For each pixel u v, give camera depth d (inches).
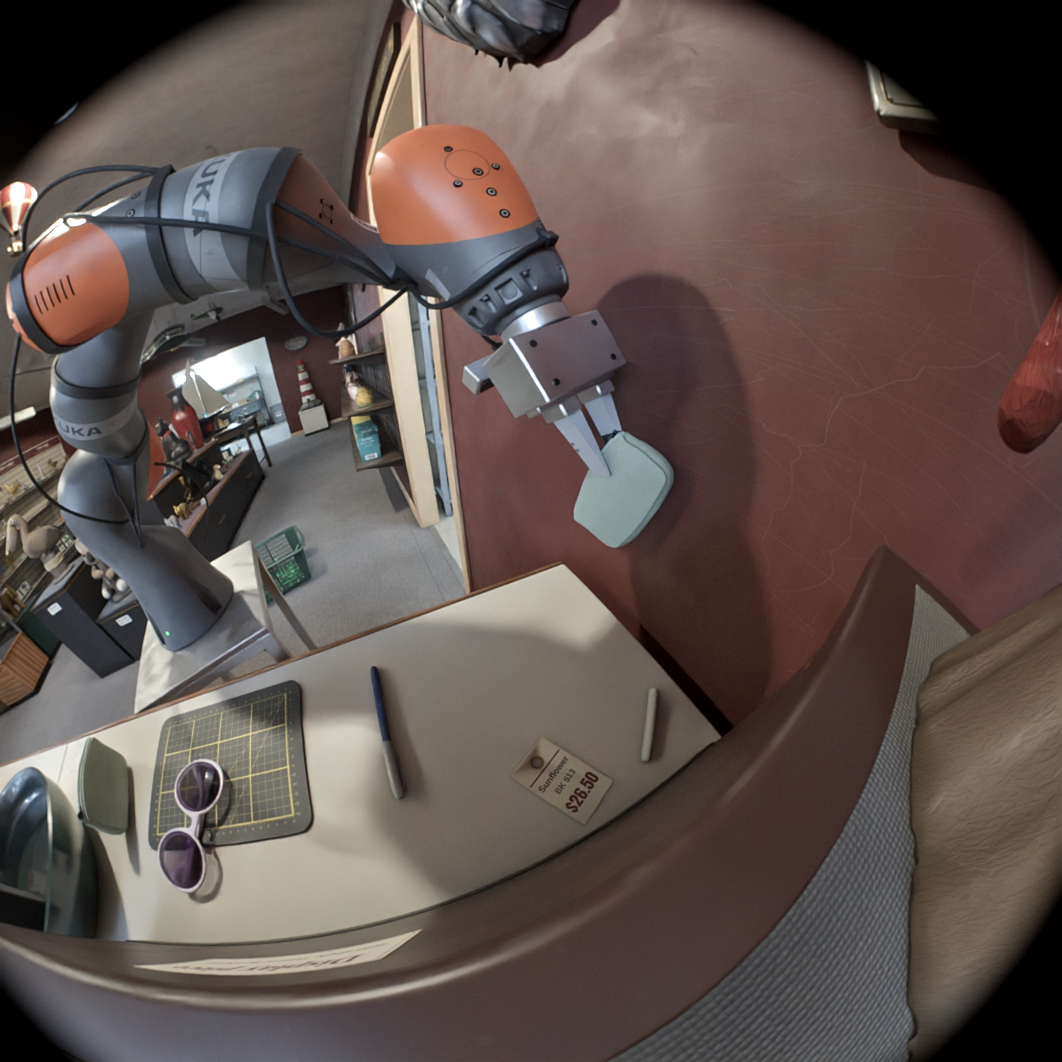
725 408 7.31
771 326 4.76
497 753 10.30
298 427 187.85
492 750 10.39
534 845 7.87
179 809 7.11
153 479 14.25
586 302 9.90
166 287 3.91
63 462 71.24
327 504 94.83
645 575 13.77
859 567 5.03
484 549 36.00
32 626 36.16
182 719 10.19
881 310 2.14
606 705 11.40
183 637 17.94
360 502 93.19
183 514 60.77
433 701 11.90
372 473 110.68
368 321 8.06
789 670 7.78
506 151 7.09
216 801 7.43
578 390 9.21
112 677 42.94
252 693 11.70
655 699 10.95
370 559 70.84
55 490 64.93
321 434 177.10
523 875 5.99
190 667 16.85
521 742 10.57
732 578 9.37
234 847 6.77
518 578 16.93
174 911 4.08
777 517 7.10
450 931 2.59
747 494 7.82
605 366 8.64
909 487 3.28
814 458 5.42
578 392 9.24
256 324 127.50
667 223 5.14
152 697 14.53
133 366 7.13
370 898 6.42
